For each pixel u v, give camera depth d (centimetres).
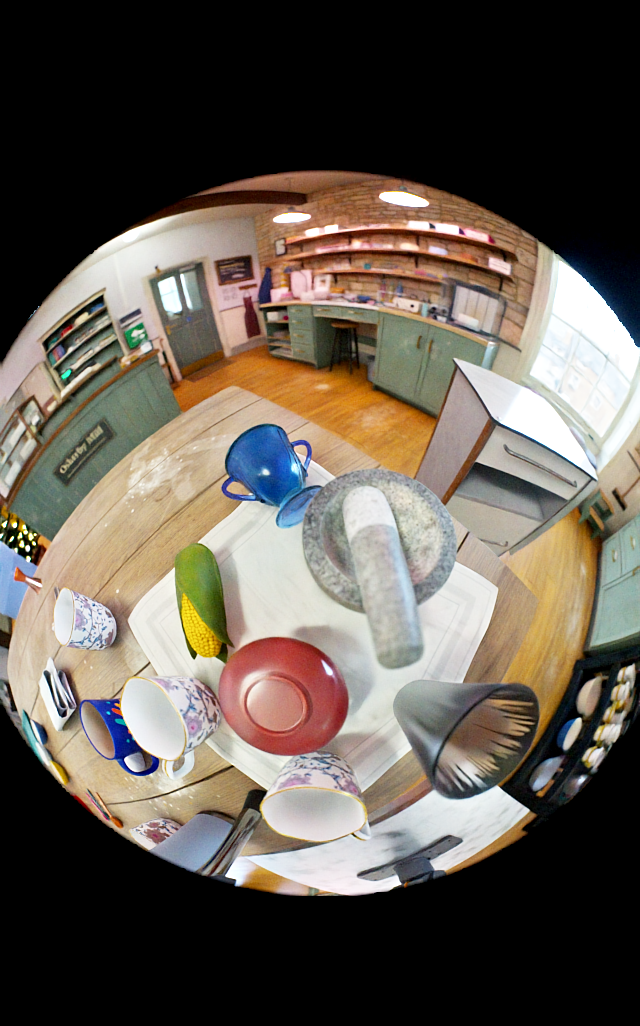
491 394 38.6
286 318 191.5
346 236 81.6
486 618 23.1
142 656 21.6
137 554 29.1
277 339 242.4
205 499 33.5
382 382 178.9
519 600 23.7
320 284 165.8
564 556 104.2
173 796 9.9
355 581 19.2
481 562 27.0
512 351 99.1
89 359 108.7
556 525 117.0
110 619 21.7
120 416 101.8
